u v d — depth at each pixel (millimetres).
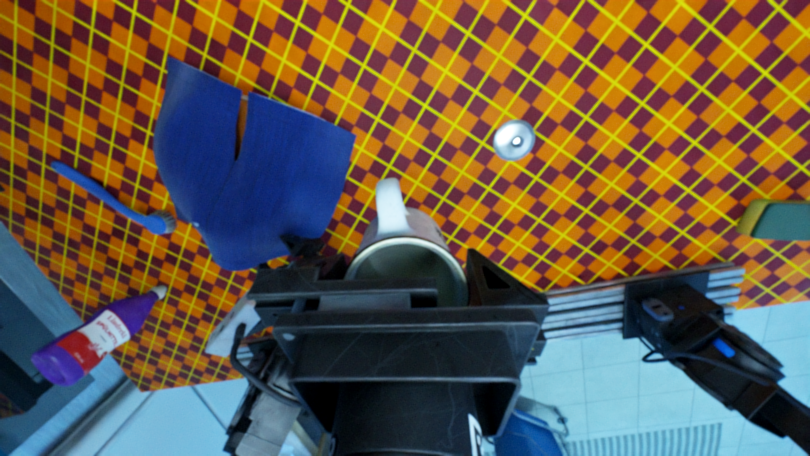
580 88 447
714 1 396
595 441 2099
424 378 97
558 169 497
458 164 505
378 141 499
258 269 470
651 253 545
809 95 431
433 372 98
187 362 750
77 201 586
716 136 460
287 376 334
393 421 90
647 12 405
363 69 457
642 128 463
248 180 452
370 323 111
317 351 109
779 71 422
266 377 588
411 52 444
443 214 543
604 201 513
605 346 1760
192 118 436
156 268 638
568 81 445
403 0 419
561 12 412
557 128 472
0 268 764
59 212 599
